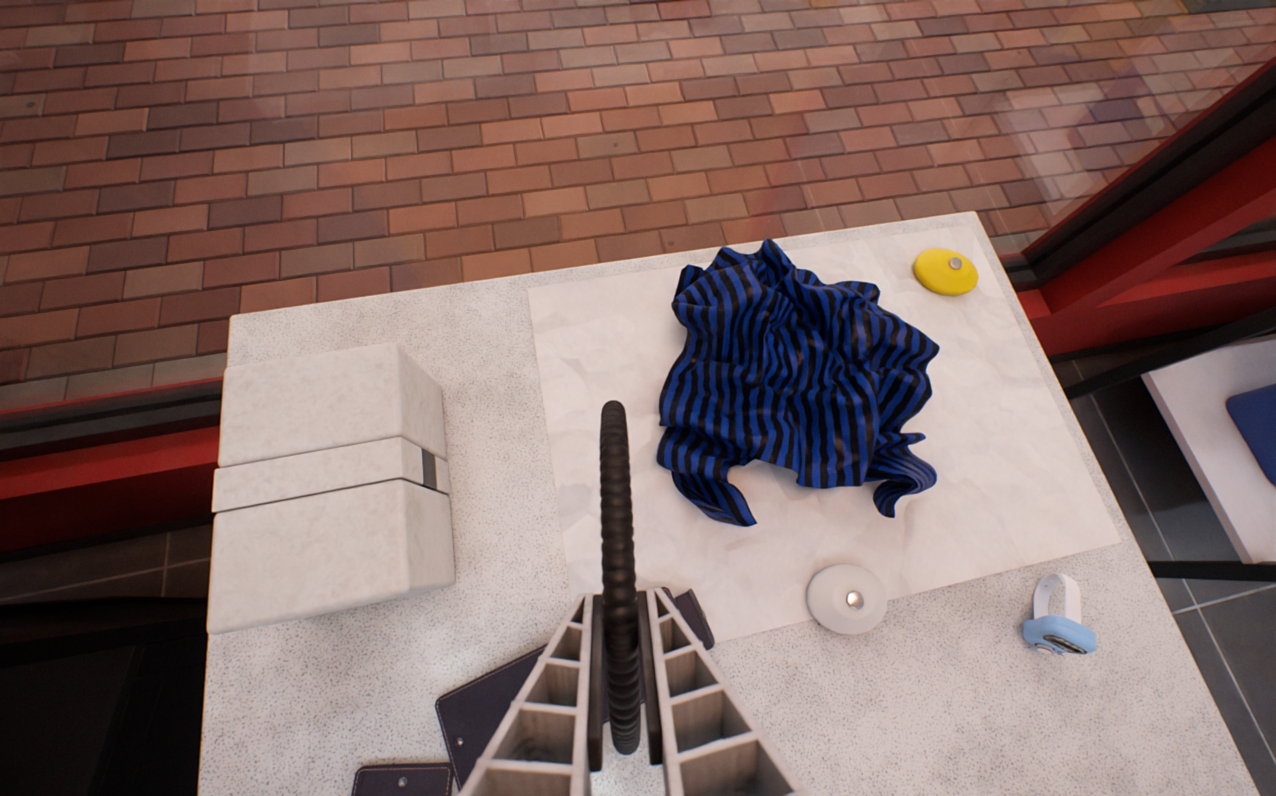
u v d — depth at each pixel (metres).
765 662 0.342
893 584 0.364
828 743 0.329
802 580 0.360
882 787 0.323
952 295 0.445
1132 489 1.374
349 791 0.303
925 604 0.361
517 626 0.339
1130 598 0.373
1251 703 1.215
